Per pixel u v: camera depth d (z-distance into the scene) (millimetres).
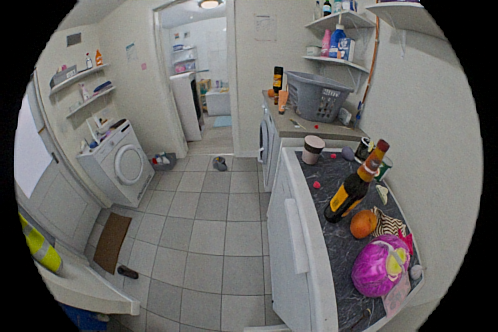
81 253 555
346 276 220
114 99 1150
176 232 1098
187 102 1766
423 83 173
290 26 813
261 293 743
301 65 1083
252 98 1352
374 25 274
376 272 137
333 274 234
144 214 1199
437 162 178
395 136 426
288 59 1053
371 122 597
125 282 617
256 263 929
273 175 1267
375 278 131
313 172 499
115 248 824
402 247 133
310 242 312
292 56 1028
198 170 1711
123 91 1114
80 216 744
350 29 487
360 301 154
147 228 1085
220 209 1307
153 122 1478
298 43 928
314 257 279
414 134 301
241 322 563
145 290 632
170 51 2284
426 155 241
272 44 958
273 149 1059
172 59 2465
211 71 2806
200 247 1016
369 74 511
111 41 608
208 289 754
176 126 1597
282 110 752
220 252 994
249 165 1772
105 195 1131
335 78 881
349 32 513
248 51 1013
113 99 1146
